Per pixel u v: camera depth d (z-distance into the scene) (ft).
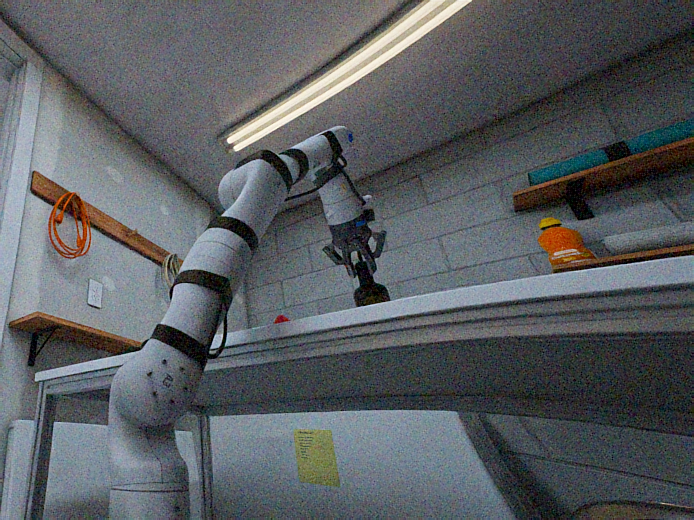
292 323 1.935
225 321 1.946
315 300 7.728
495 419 5.729
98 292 5.171
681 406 2.926
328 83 5.769
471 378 2.769
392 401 3.733
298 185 8.006
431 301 1.595
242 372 2.841
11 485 3.482
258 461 5.461
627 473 5.283
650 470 5.245
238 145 6.714
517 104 6.672
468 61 5.930
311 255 8.071
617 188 5.955
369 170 7.627
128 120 6.492
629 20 6.024
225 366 2.150
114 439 1.518
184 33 5.226
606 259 5.353
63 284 4.777
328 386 3.330
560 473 5.430
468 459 4.163
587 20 5.883
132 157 6.665
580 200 5.881
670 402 2.857
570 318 1.452
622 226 5.809
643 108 6.175
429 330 1.621
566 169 5.898
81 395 3.488
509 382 2.796
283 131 6.698
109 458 1.474
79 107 5.895
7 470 3.586
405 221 7.089
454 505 4.156
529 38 5.871
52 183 4.982
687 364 2.098
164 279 6.502
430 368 2.549
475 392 3.264
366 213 3.065
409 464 4.393
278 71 5.710
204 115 6.385
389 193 7.421
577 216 5.981
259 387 3.471
